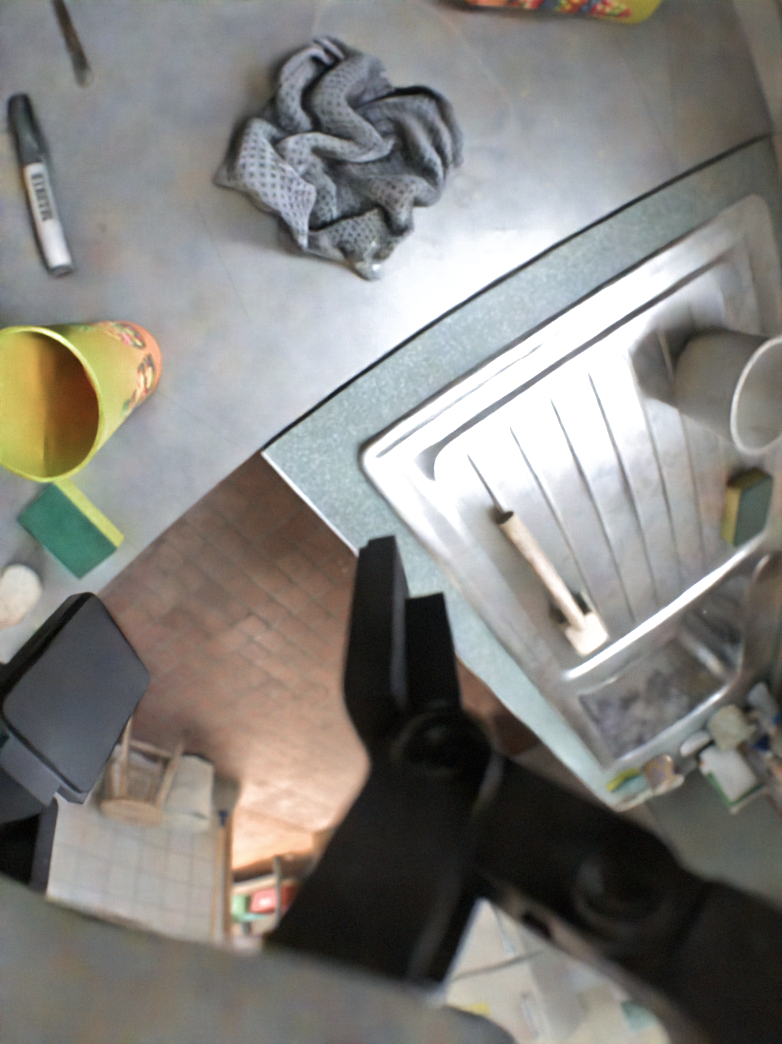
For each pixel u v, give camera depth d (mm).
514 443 365
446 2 166
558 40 184
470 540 409
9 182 180
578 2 144
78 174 192
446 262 273
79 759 71
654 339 330
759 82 193
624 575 488
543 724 644
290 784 2283
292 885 2956
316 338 289
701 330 330
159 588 1403
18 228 199
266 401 307
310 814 2570
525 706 598
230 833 2058
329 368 302
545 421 359
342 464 345
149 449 307
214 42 164
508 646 502
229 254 246
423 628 65
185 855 1738
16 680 62
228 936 1551
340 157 198
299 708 1878
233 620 1534
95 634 85
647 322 320
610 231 270
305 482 348
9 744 57
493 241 268
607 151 234
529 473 385
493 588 446
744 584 571
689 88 202
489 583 441
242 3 151
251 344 282
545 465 383
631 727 881
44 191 183
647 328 323
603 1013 1217
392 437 336
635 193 254
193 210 225
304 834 2775
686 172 256
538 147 231
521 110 215
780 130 214
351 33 174
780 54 161
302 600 1537
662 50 184
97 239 219
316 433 327
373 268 265
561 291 294
